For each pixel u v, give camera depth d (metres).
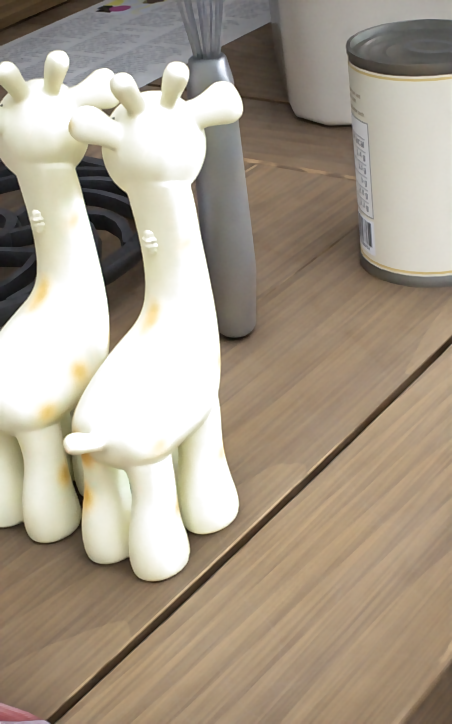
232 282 0.558
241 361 0.562
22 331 0.452
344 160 0.737
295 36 0.766
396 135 0.571
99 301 0.467
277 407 0.529
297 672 0.401
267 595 0.433
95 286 0.465
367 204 0.602
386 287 0.605
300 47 0.767
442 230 0.588
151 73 0.901
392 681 0.393
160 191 0.414
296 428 0.515
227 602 0.432
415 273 0.601
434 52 0.571
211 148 0.530
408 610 0.420
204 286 0.439
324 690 0.393
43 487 0.458
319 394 0.534
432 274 0.599
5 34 1.027
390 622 0.416
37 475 0.457
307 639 0.413
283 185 0.715
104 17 1.036
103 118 0.406
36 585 0.448
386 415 0.516
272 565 0.446
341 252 0.640
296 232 0.664
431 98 0.559
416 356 0.552
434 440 0.499
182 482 0.455
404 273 0.603
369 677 0.396
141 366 0.427
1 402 0.445
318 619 0.421
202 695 0.396
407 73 0.555
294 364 0.556
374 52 0.583
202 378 0.436
